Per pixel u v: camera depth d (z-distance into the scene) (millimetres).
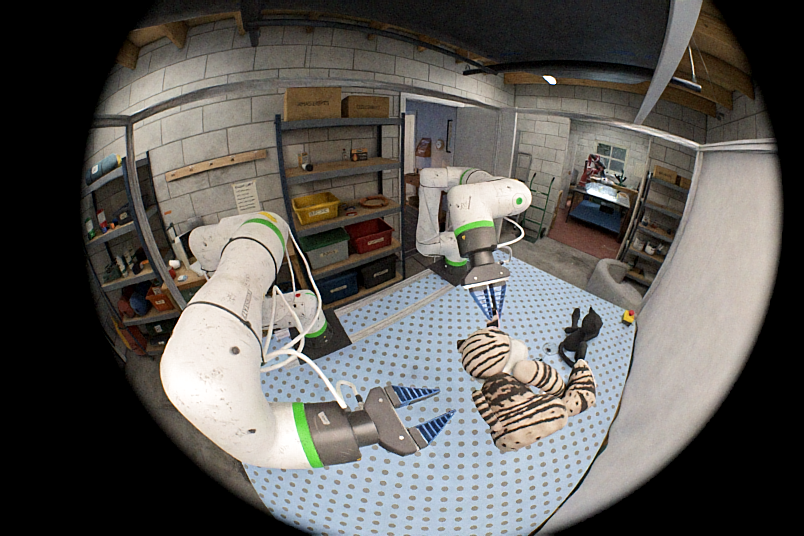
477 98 2680
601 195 3373
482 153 2394
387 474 241
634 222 2060
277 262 311
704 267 269
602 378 485
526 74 2615
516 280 1197
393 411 198
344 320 859
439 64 2096
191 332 69
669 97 1120
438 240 1131
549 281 1168
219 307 115
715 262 204
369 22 1411
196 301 101
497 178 604
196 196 960
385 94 1845
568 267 2523
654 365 300
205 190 1014
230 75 871
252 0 134
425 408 501
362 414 174
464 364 347
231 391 59
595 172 4169
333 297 1700
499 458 292
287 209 1196
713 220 273
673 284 477
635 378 361
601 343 661
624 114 1940
